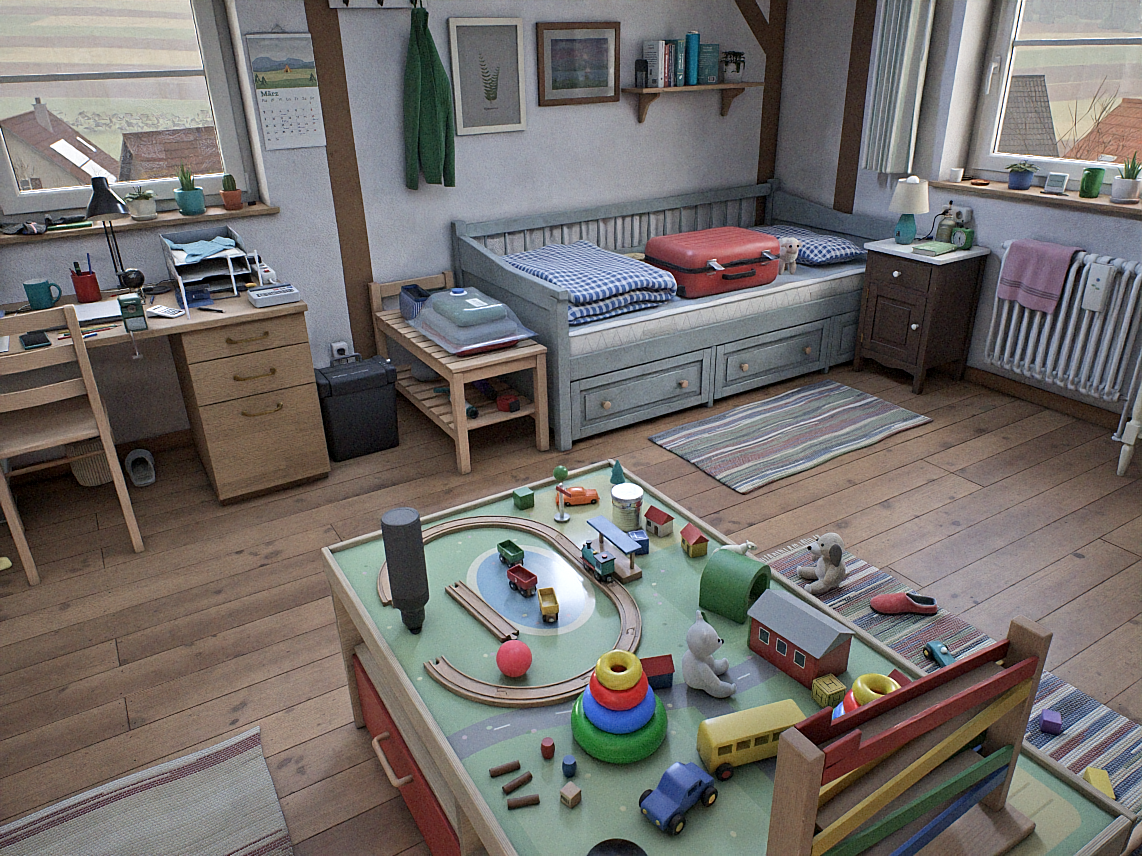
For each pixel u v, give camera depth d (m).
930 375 4.143
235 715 2.123
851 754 0.877
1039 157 3.724
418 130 3.554
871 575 2.600
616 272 3.510
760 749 1.273
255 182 3.563
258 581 2.660
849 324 4.170
